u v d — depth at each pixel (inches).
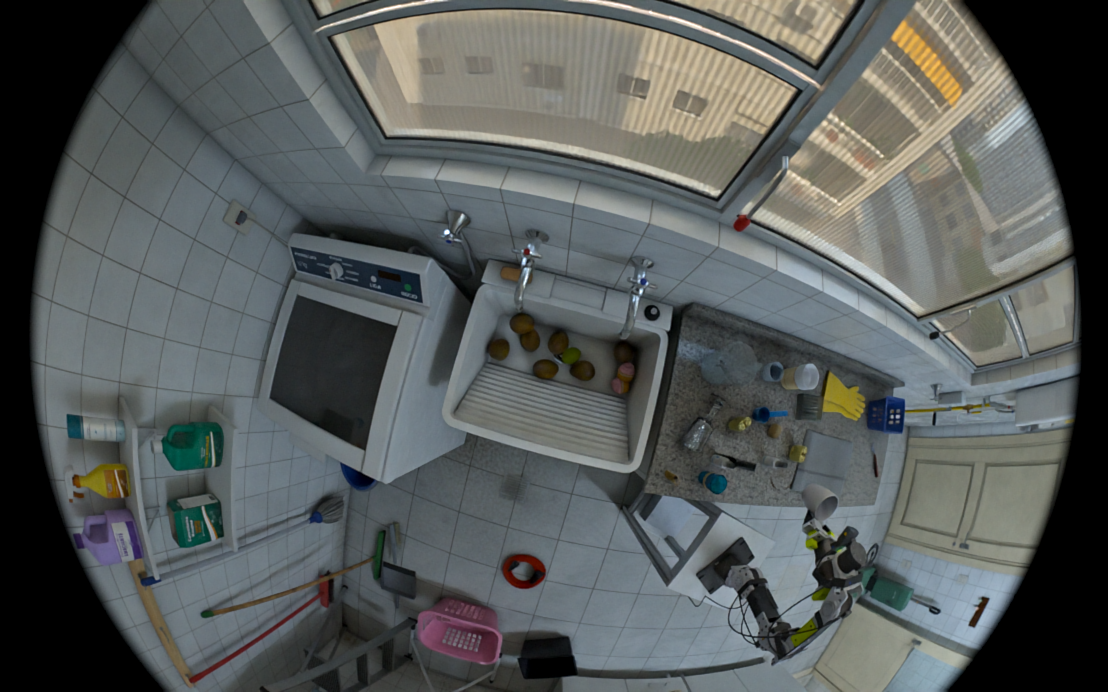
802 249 20.82
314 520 44.52
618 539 61.71
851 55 5.53
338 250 31.23
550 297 36.39
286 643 28.36
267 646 22.39
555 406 39.99
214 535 18.12
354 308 32.92
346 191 26.55
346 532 60.05
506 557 60.60
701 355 34.88
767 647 15.92
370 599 56.16
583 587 59.16
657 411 37.26
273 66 9.46
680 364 34.67
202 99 9.39
